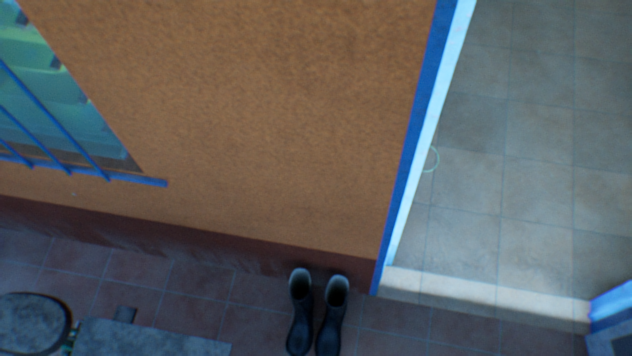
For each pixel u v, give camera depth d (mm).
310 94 1054
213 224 1934
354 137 1173
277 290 2464
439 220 2575
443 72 1148
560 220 2554
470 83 2889
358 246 1843
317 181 1421
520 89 2862
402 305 2416
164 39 984
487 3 3110
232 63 1010
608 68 2897
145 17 937
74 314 2452
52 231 2502
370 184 1374
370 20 835
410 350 2335
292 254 2085
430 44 858
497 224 2557
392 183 1344
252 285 2477
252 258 2254
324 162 1311
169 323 2420
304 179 1425
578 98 2827
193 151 1401
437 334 2359
